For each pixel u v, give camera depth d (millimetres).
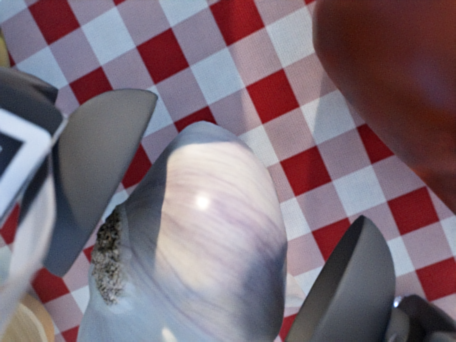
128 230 76
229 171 73
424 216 113
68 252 58
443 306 119
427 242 115
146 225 71
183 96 112
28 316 132
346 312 58
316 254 119
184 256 64
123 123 60
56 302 133
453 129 68
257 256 69
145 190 76
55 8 110
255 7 105
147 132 116
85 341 84
